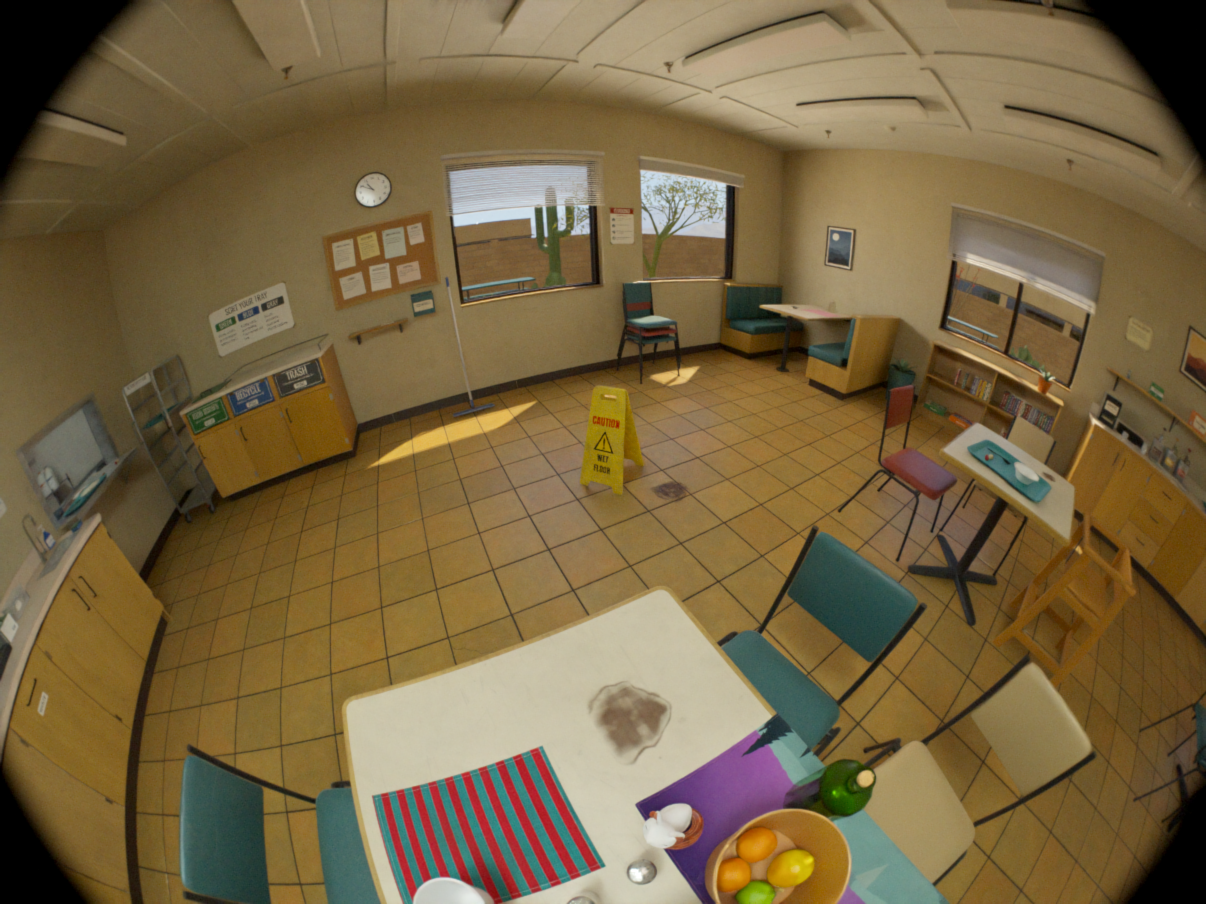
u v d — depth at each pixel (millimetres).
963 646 1190
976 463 1168
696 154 3280
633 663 666
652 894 315
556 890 323
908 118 1556
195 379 2047
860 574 746
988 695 495
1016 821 421
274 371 2100
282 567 1781
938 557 1677
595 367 4194
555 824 414
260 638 1348
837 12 659
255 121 1060
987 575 1455
